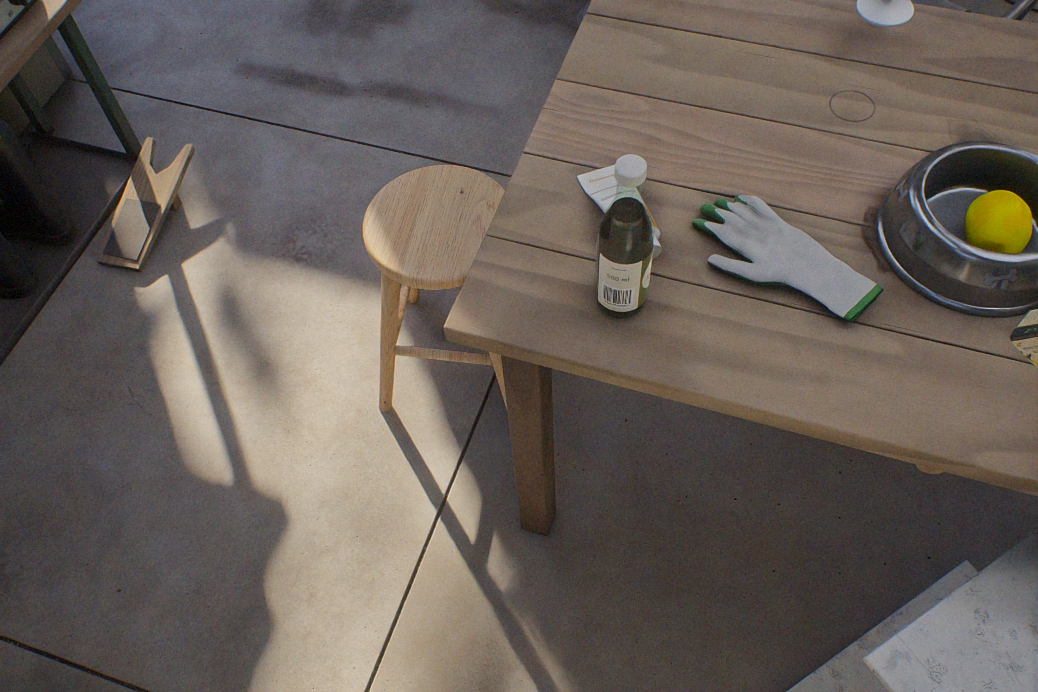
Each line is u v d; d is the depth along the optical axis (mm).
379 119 2415
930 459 1048
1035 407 1064
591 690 1634
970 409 1067
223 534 1823
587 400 1943
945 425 1057
